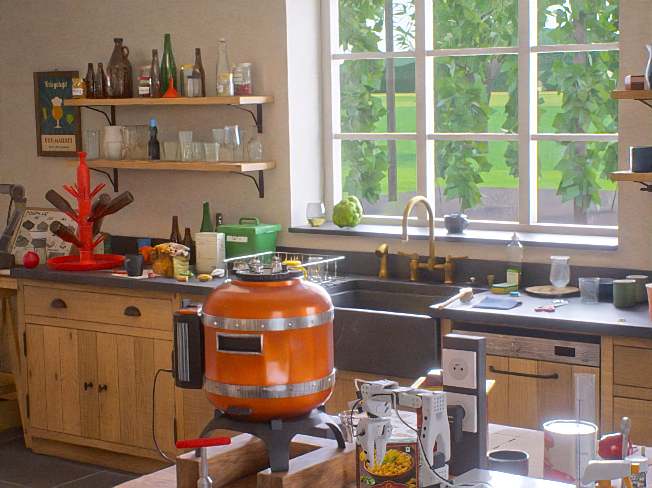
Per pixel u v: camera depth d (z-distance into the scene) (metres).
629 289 4.980
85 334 6.253
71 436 6.382
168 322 5.938
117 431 6.198
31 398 6.519
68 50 6.967
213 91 6.430
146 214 6.771
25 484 6.084
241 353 2.858
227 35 6.343
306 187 6.318
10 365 7.495
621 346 4.694
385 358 5.246
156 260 6.122
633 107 5.209
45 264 6.587
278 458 2.862
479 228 5.961
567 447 3.104
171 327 5.931
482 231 5.879
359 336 5.308
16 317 7.424
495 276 5.619
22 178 7.275
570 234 5.694
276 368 2.862
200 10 6.423
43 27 7.056
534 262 5.528
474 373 3.038
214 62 6.407
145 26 6.638
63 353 6.354
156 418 6.044
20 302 6.491
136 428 6.124
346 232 6.027
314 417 2.957
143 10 6.635
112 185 6.888
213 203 6.505
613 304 5.065
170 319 5.930
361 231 5.982
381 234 5.918
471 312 4.990
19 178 7.289
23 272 6.404
